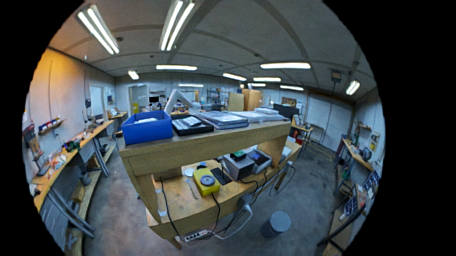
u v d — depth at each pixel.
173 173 0.613
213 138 0.286
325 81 1.592
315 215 0.683
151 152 0.221
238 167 0.558
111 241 0.486
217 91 5.388
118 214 0.876
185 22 0.679
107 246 0.395
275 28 0.744
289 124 0.536
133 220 0.876
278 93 4.774
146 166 0.226
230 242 0.745
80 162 0.810
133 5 0.324
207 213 0.453
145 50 1.718
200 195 0.507
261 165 0.652
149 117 0.386
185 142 0.252
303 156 2.257
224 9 0.630
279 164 0.733
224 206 0.504
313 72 1.561
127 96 3.811
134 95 6.700
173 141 0.240
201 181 0.508
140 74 3.718
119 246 0.480
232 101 3.959
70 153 0.583
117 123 3.828
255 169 0.637
